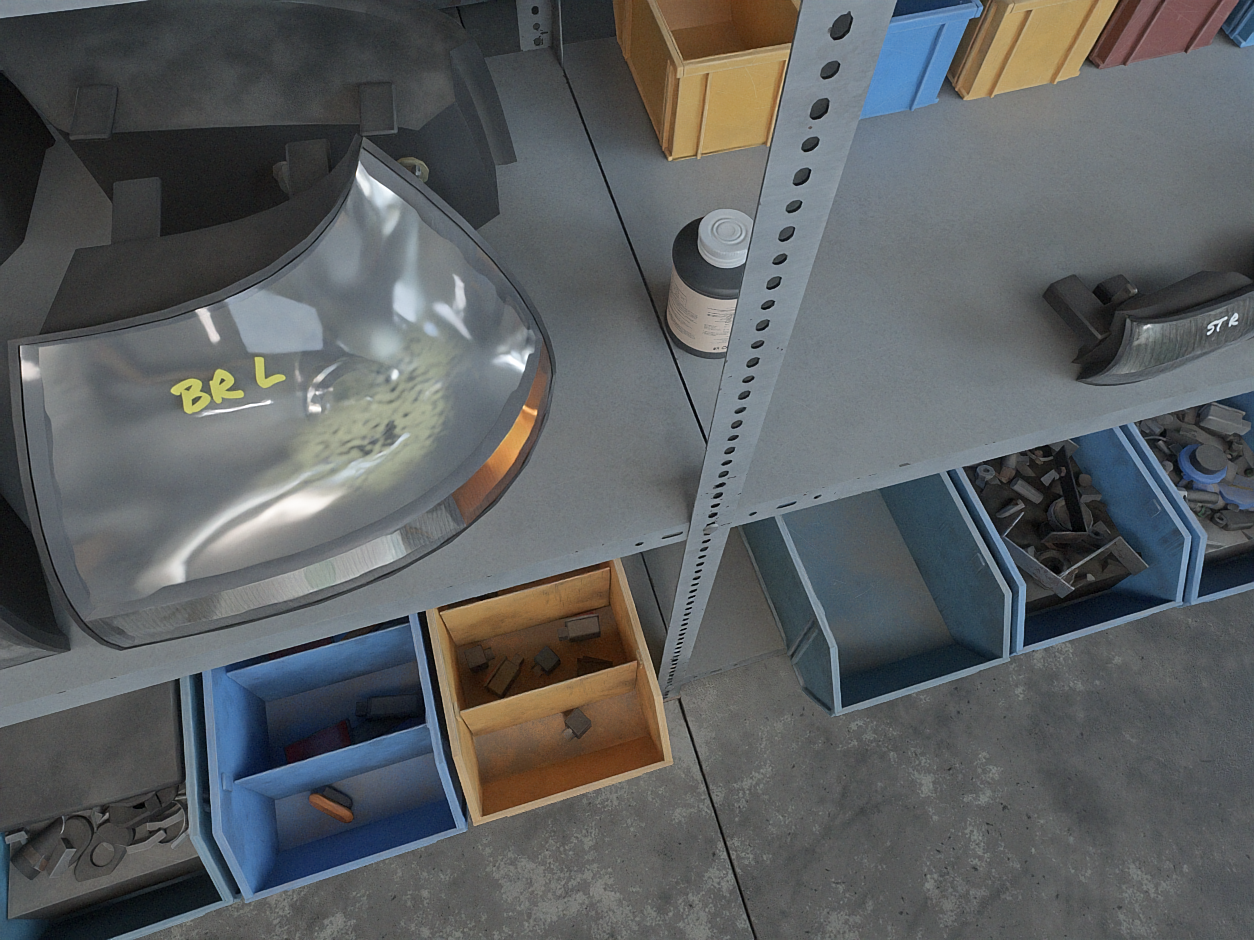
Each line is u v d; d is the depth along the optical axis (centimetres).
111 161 76.5
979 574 117.3
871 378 83.2
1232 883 125.9
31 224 88.0
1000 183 95.9
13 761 100.3
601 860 124.1
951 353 85.0
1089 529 127.0
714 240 73.9
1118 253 91.9
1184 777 132.2
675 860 124.4
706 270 75.1
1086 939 121.9
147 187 61.0
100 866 104.3
